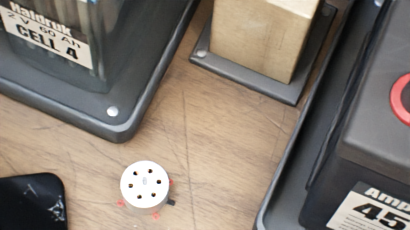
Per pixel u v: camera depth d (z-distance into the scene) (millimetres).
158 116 625
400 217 504
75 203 602
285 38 568
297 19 541
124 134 597
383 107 445
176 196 607
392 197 481
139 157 615
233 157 618
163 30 642
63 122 621
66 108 592
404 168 438
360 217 531
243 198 609
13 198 591
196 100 631
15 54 630
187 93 632
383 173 452
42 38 566
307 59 637
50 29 546
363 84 451
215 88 634
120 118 619
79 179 608
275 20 553
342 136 442
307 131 622
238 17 570
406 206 485
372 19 653
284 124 628
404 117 441
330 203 532
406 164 437
